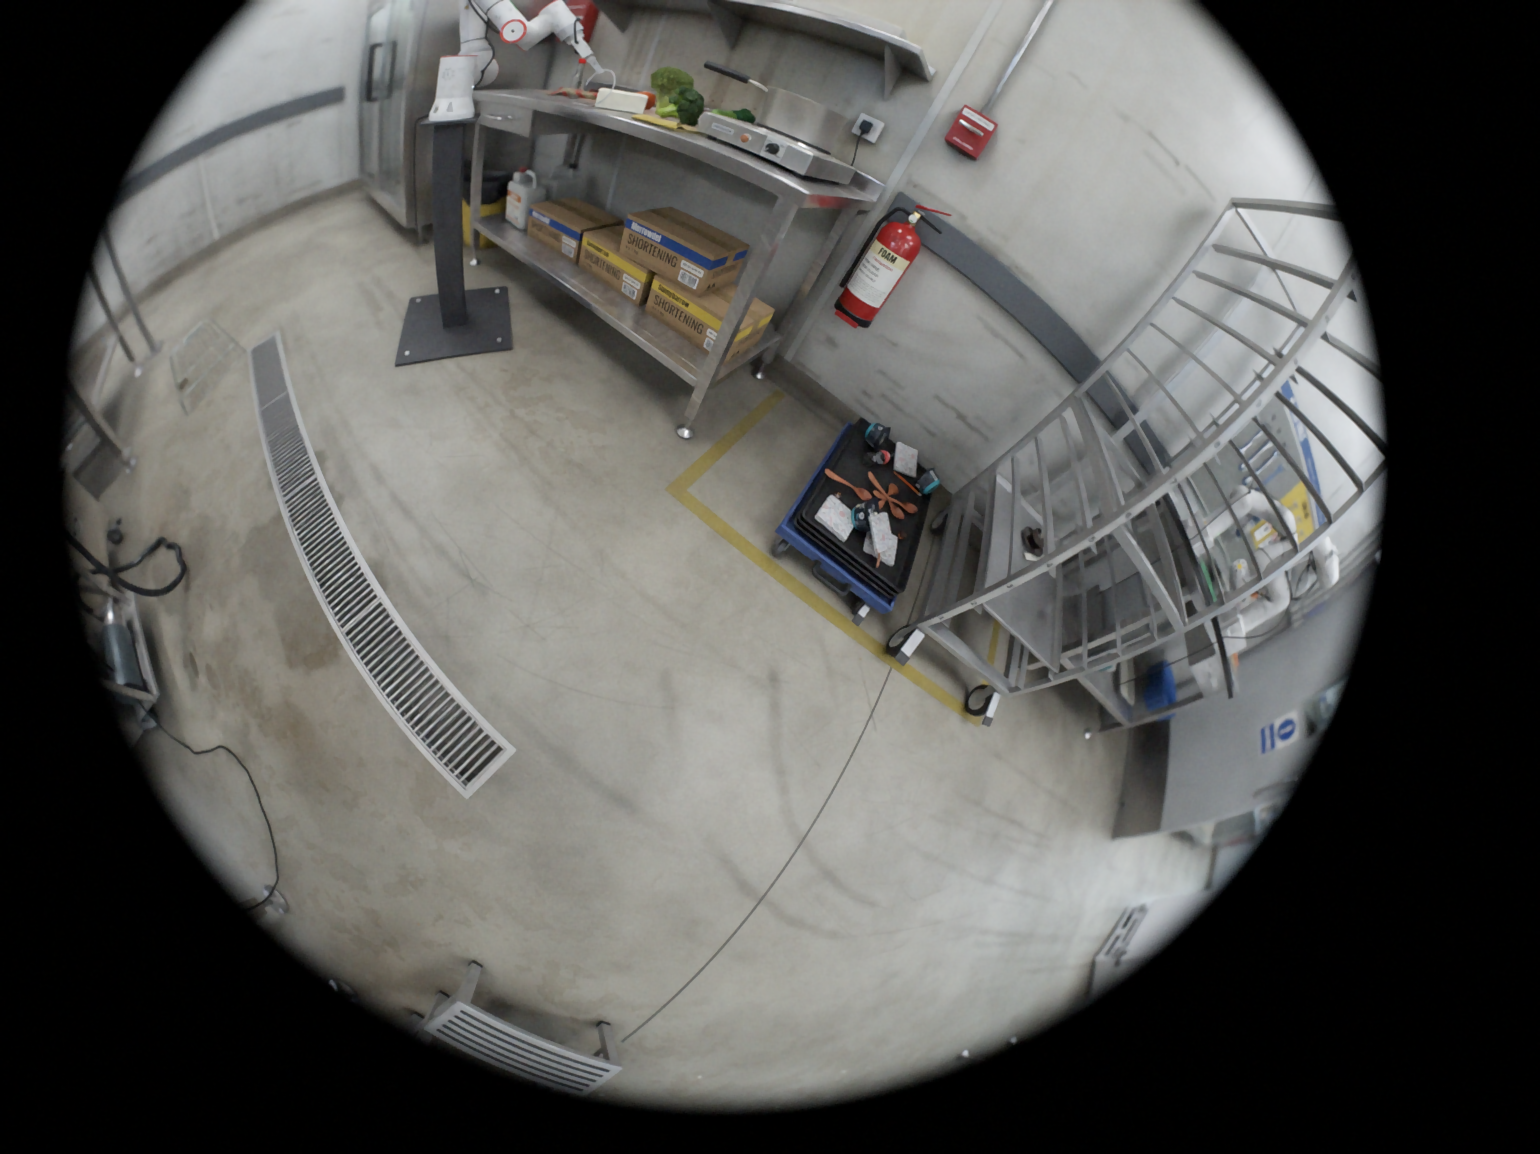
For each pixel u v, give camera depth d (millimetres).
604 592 958
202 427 561
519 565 913
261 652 432
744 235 1434
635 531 1094
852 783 810
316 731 420
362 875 246
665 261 1162
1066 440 897
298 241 1241
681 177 1405
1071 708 1161
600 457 1199
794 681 970
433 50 732
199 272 746
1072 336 910
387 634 670
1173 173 393
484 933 289
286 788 273
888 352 1389
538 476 1083
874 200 1071
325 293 1131
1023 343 1054
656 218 1144
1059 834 715
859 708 966
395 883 280
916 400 1425
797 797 757
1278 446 292
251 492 614
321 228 1375
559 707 742
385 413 983
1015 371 1122
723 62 985
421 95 886
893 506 1244
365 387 997
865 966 386
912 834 721
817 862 637
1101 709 1184
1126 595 989
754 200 1319
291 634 514
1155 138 371
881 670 1064
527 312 1484
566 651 831
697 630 980
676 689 865
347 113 1176
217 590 414
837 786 797
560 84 1327
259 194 967
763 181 697
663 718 809
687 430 1358
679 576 1058
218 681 294
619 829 598
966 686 1106
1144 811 613
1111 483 609
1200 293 518
